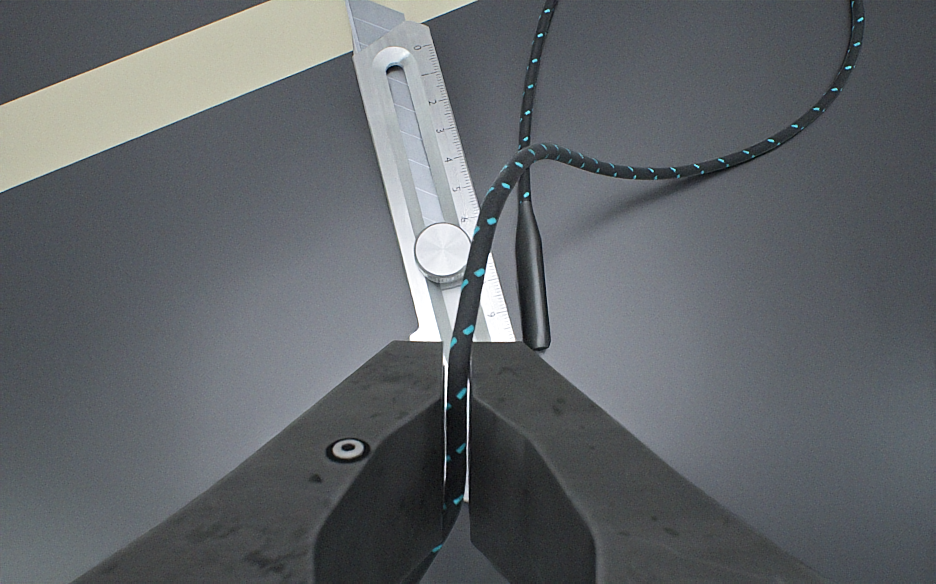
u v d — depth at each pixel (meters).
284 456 0.083
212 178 0.221
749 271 0.212
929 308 0.209
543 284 0.205
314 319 0.209
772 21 0.234
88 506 0.196
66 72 0.231
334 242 0.215
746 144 0.223
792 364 0.205
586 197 0.219
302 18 0.235
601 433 0.088
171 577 0.063
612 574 0.065
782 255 0.214
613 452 0.084
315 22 0.235
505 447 0.093
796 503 0.195
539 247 0.207
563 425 0.090
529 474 0.088
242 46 0.233
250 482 0.077
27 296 0.211
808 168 0.221
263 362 0.206
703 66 0.230
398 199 0.206
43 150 0.223
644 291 0.211
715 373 0.205
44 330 0.209
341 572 0.078
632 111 0.226
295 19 0.235
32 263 0.214
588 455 0.084
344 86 0.229
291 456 0.083
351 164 0.222
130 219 0.218
